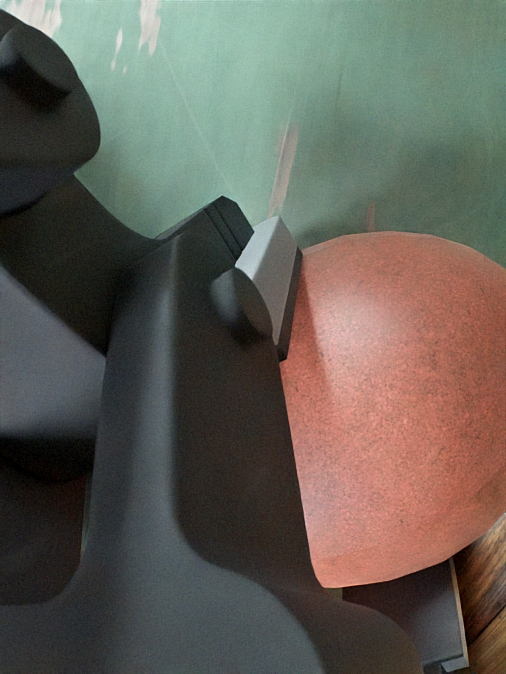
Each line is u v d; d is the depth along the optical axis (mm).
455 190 96
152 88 83
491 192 96
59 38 76
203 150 89
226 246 52
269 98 86
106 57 79
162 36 78
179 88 83
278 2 77
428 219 98
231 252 54
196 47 80
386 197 96
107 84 82
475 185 95
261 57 82
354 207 96
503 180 95
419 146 91
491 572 307
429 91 86
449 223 99
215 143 89
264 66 83
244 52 81
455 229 100
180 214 94
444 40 81
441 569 76
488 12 77
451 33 80
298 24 79
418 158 92
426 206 97
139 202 92
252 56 82
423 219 98
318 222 97
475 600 315
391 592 78
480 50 82
